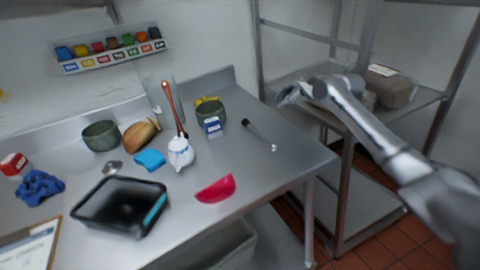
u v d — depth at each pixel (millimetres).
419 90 1155
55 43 963
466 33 1257
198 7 1121
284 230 1359
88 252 698
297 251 1271
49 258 701
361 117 627
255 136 970
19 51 938
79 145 1088
